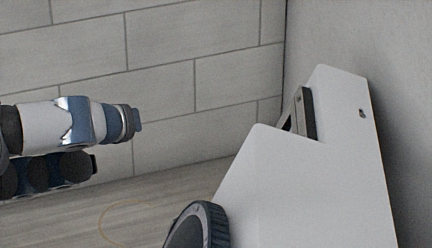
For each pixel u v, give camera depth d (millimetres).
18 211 1251
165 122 1260
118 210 1253
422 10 902
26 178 676
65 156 675
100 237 1219
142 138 1263
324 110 964
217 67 1236
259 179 856
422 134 950
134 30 1169
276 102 1297
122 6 1146
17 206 1257
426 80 921
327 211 860
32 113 601
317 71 1007
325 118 956
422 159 960
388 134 1020
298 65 1221
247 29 1217
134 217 1244
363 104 997
